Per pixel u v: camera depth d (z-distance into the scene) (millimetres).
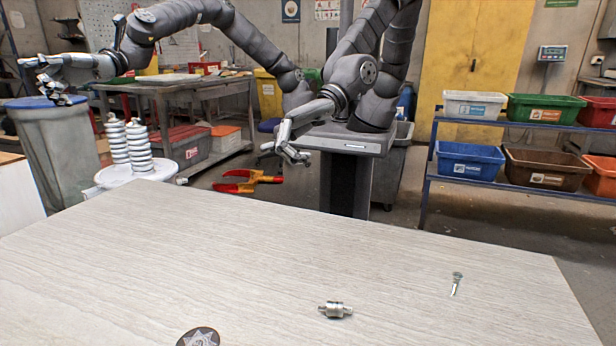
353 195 1514
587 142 3236
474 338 551
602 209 2460
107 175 1483
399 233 862
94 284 671
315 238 837
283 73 1200
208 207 996
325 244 812
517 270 721
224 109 5475
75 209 979
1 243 808
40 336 550
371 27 726
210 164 3037
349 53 705
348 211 1555
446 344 540
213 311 604
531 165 1811
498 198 2631
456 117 2199
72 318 587
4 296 637
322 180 1552
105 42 2561
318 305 599
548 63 3506
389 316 595
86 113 5859
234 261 746
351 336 554
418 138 3992
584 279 1711
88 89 2853
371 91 1129
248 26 1053
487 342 544
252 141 3732
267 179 2843
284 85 1210
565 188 1814
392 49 960
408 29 892
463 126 3752
